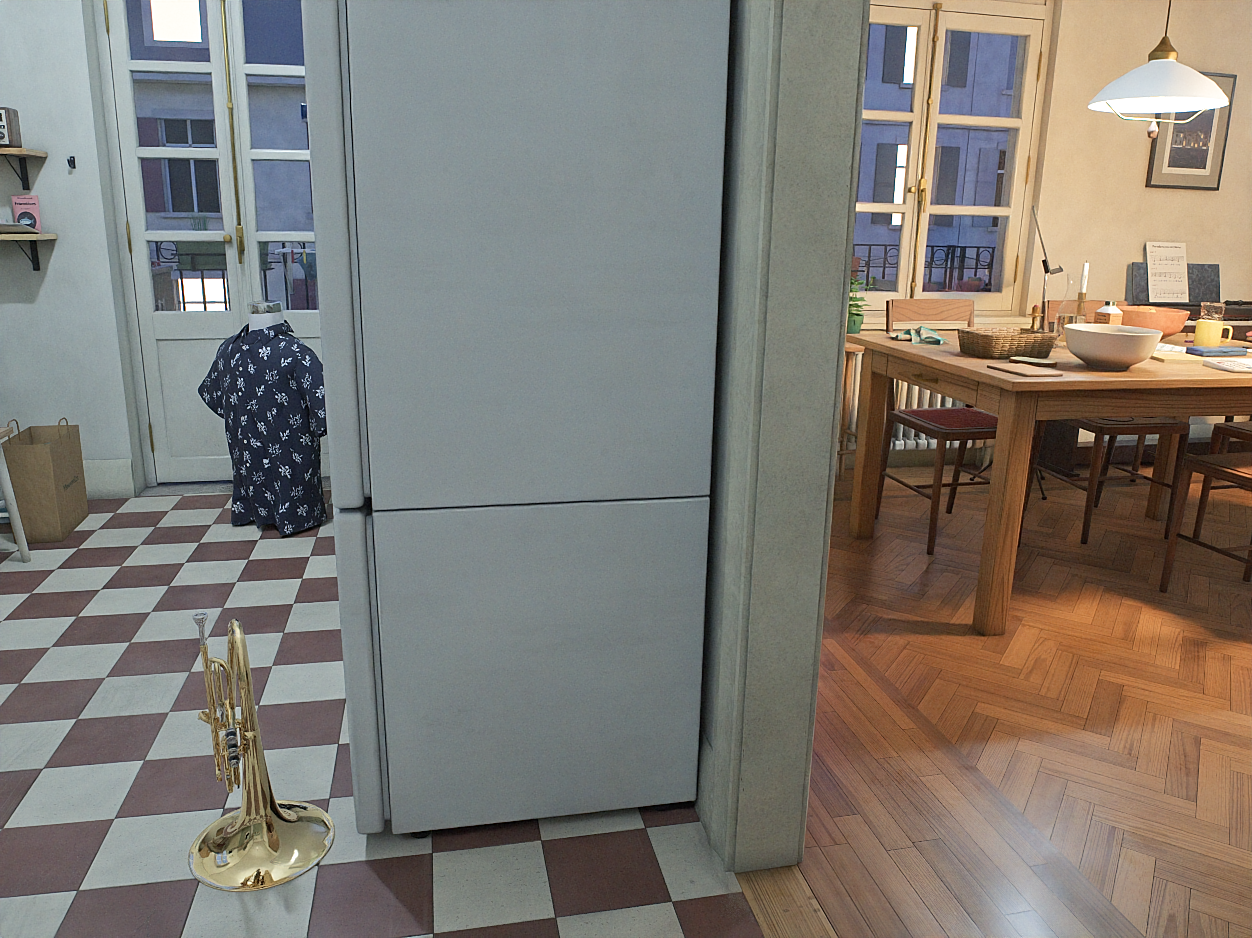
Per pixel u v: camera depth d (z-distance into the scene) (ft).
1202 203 14.472
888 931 4.886
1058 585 9.732
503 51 4.442
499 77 4.469
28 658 7.688
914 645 8.284
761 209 4.373
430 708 5.255
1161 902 5.101
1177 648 8.281
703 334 5.022
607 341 4.921
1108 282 14.478
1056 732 6.866
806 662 5.048
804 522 4.821
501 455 4.960
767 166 4.317
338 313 4.596
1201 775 6.322
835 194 4.400
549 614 5.259
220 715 5.258
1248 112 14.231
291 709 7.007
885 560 10.389
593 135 4.632
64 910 4.887
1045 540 11.142
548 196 4.664
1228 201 14.564
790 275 4.458
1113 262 14.405
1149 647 8.296
